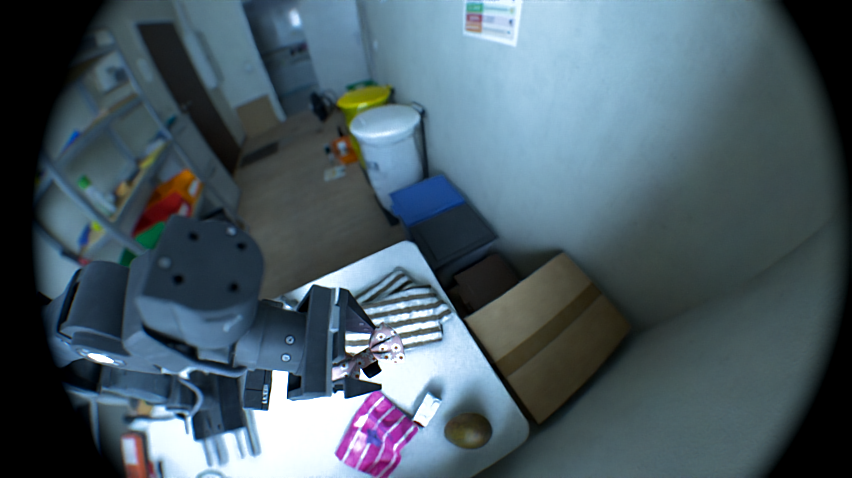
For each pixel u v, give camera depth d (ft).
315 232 5.311
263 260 0.361
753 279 0.715
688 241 1.149
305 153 7.796
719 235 0.925
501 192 3.206
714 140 0.792
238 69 7.328
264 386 0.522
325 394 0.442
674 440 0.454
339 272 1.945
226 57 6.613
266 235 5.283
